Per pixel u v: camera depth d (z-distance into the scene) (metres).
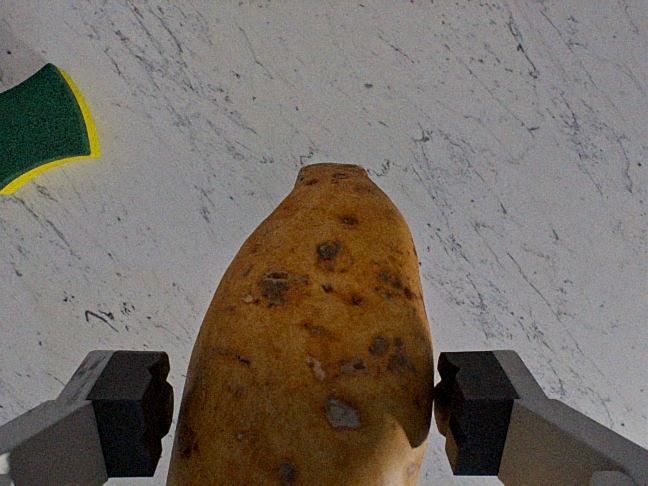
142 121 0.379
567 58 0.379
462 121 0.381
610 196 0.386
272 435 0.081
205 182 0.382
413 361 0.093
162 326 0.389
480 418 0.085
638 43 0.379
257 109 0.379
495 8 0.376
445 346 0.392
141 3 0.373
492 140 0.383
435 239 0.387
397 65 0.378
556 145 0.383
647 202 0.387
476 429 0.086
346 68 0.378
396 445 0.086
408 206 0.385
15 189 0.379
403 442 0.087
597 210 0.387
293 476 0.078
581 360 0.394
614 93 0.381
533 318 0.392
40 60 0.375
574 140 0.383
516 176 0.384
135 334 0.389
